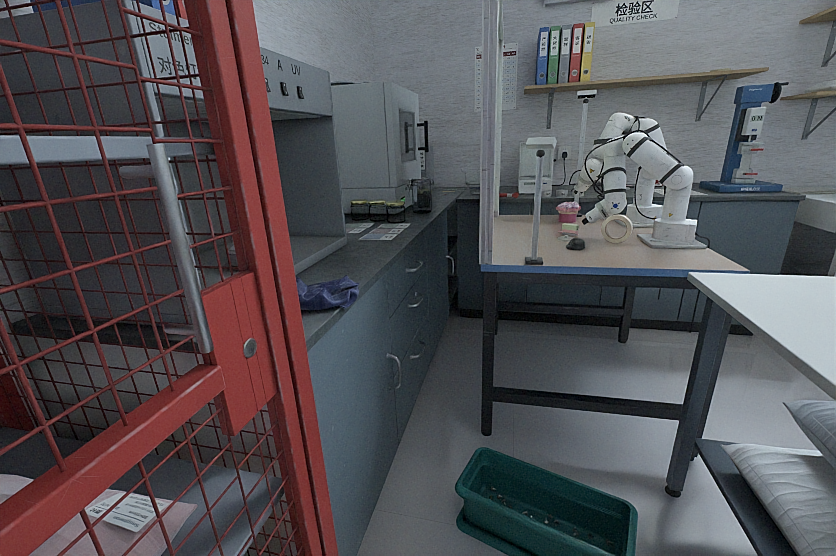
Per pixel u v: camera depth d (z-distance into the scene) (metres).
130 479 0.661
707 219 2.131
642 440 1.573
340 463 0.951
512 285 2.524
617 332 2.444
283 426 0.563
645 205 1.824
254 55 0.452
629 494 1.340
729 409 1.725
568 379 1.992
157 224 0.706
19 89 0.680
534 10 2.556
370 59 2.821
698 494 1.328
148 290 0.766
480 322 2.664
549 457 1.510
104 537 0.475
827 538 0.829
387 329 1.277
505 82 2.733
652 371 2.027
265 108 0.475
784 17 2.277
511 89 2.738
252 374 0.488
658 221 1.510
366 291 0.994
